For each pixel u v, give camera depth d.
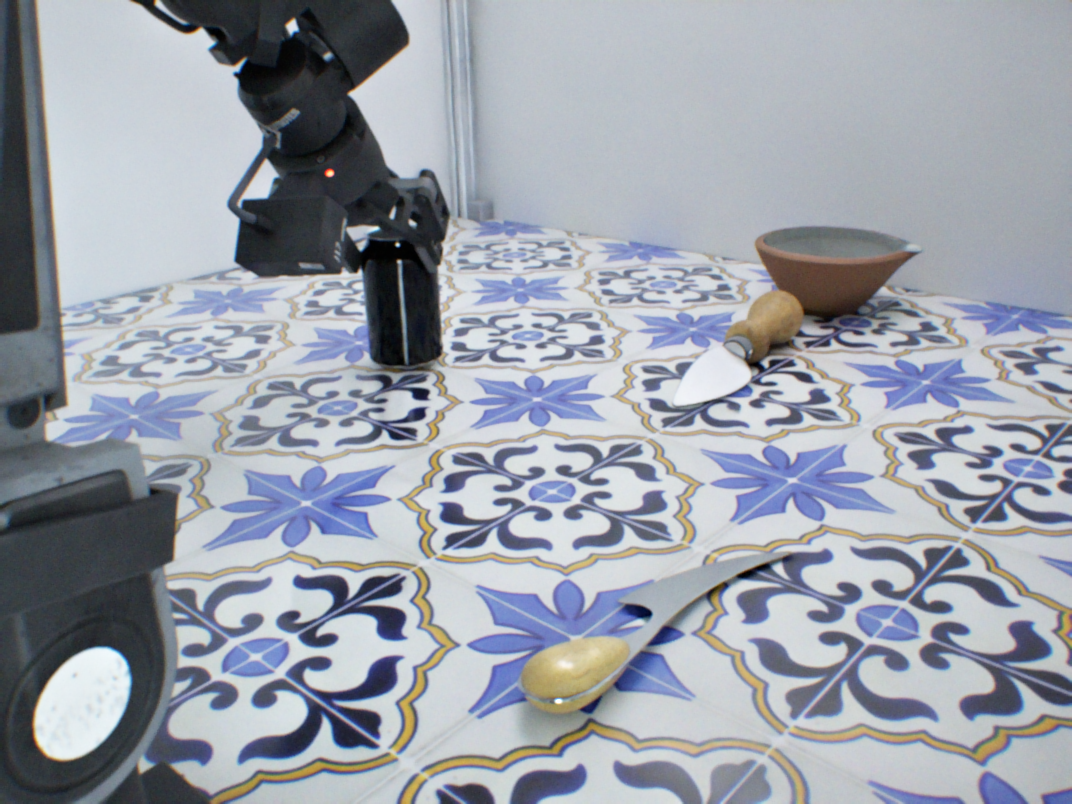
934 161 0.995
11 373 0.218
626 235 1.285
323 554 0.573
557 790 0.399
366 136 0.690
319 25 0.631
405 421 0.752
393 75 1.310
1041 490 0.627
